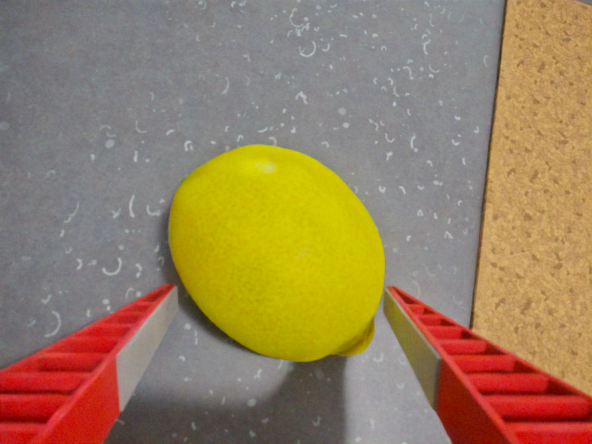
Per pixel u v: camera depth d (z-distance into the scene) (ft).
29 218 0.667
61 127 0.718
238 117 0.772
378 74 0.845
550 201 0.806
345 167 0.775
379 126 0.811
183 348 0.645
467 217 0.782
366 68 0.845
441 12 0.917
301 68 0.823
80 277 0.653
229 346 0.656
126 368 0.385
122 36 0.785
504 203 0.790
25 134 0.705
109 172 0.708
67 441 0.286
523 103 0.864
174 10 0.819
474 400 0.313
